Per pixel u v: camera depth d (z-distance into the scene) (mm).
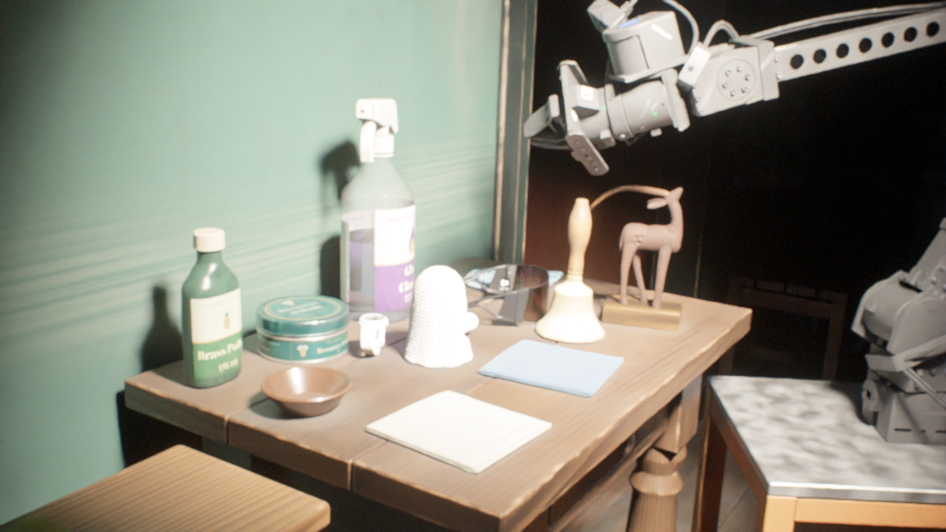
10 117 788
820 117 2761
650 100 981
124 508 677
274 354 971
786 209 3229
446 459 762
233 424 835
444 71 1323
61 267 853
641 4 2571
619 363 992
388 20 1197
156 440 983
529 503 724
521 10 1451
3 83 778
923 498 1017
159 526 655
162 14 901
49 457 876
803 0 2382
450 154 1371
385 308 1094
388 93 1222
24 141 802
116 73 868
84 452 908
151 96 906
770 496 1025
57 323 859
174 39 918
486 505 699
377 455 773
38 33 797
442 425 821
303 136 1098
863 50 1046
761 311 3168
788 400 1252
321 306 1012
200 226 986
